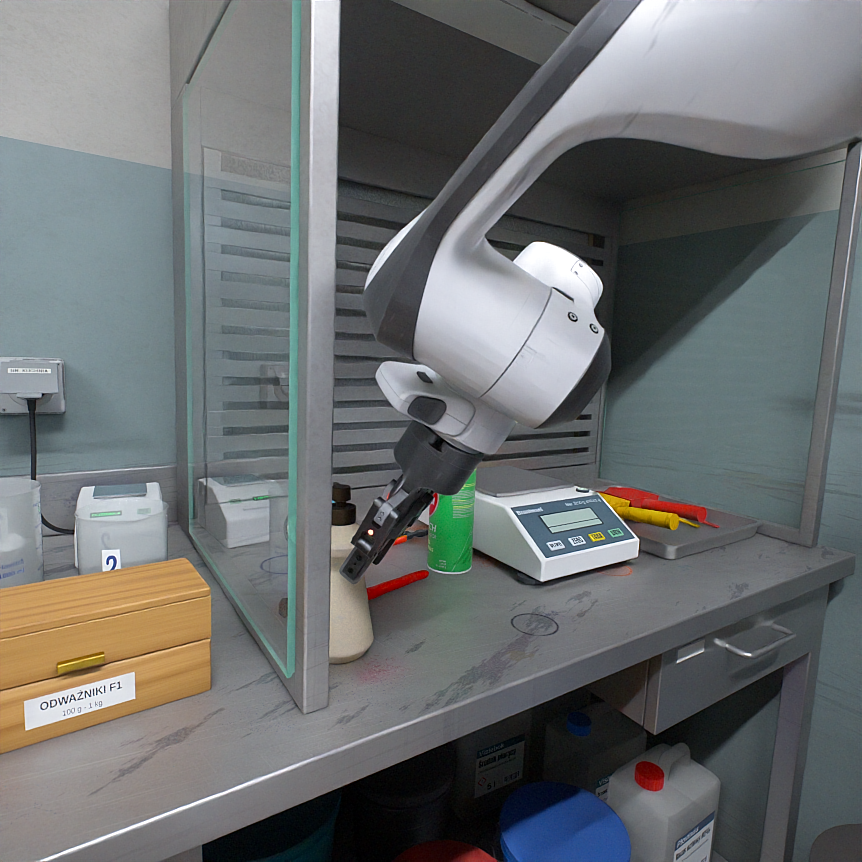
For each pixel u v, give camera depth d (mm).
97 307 910
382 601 712
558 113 287
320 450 461
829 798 1065
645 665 747
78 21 851
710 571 861
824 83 235
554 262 444
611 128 284
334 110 431
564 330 374
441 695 520
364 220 1023
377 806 1051
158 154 930
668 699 745
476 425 482
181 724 466
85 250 892
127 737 448
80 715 453
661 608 724
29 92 830
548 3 591
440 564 809
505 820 998
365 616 575
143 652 475
